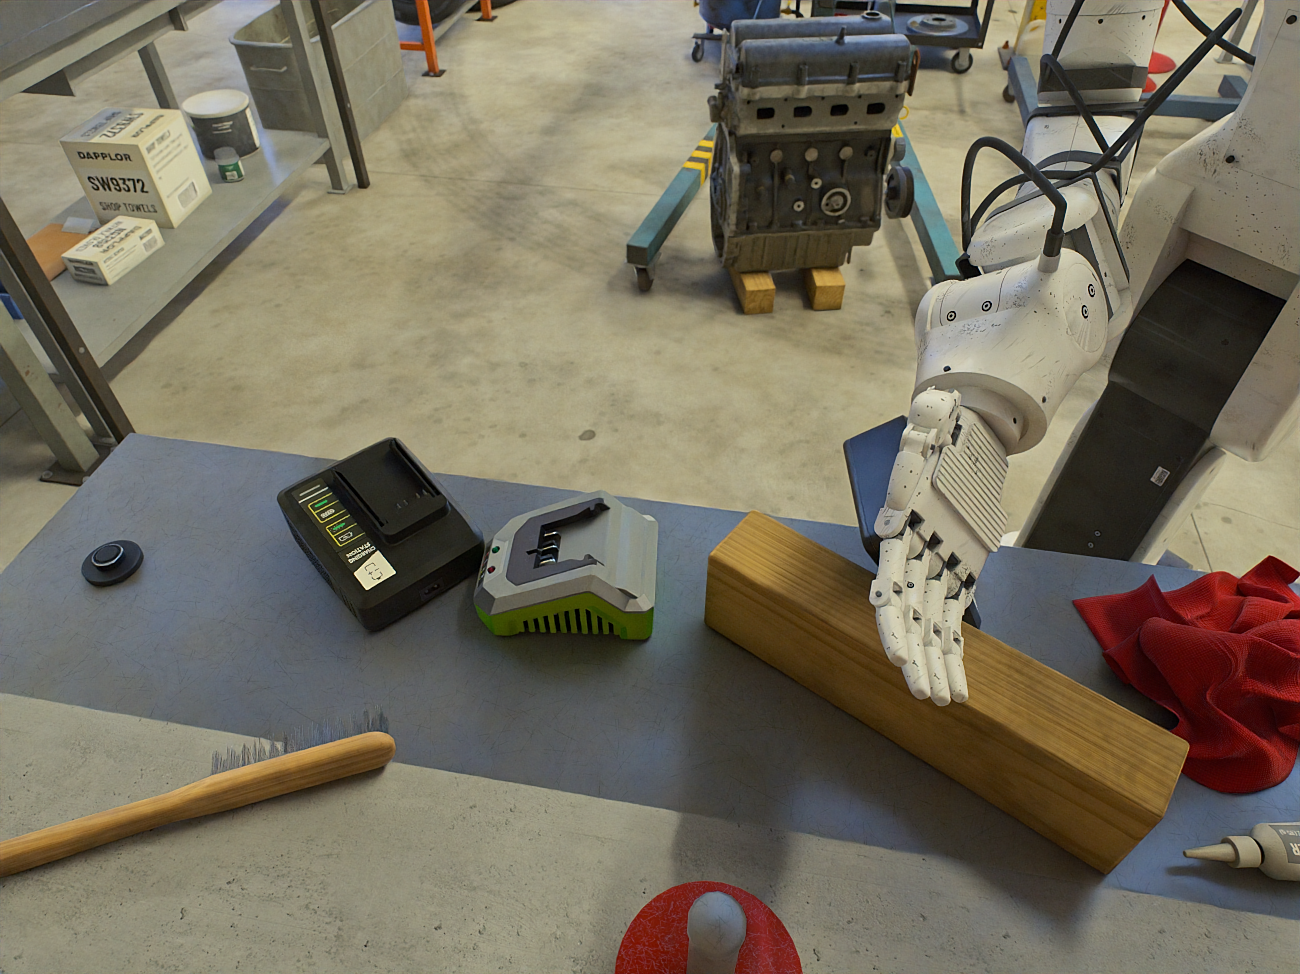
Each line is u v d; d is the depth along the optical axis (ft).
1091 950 1.750
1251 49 13.161
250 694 2.181
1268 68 2.127
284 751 1.981
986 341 1.657
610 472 6.980
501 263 9.274
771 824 1.940
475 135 11.607
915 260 9.286
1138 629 2.196
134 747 2.076
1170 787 1.695
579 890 1.837
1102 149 2.237
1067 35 2.260
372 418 7.467
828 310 8.616
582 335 8.328
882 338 8.275
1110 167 2.215
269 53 10.067
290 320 8.527
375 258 9.357
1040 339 1.617
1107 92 2.567
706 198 10.308
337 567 2.285
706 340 8.262
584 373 7.905
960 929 1.779
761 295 8.421
